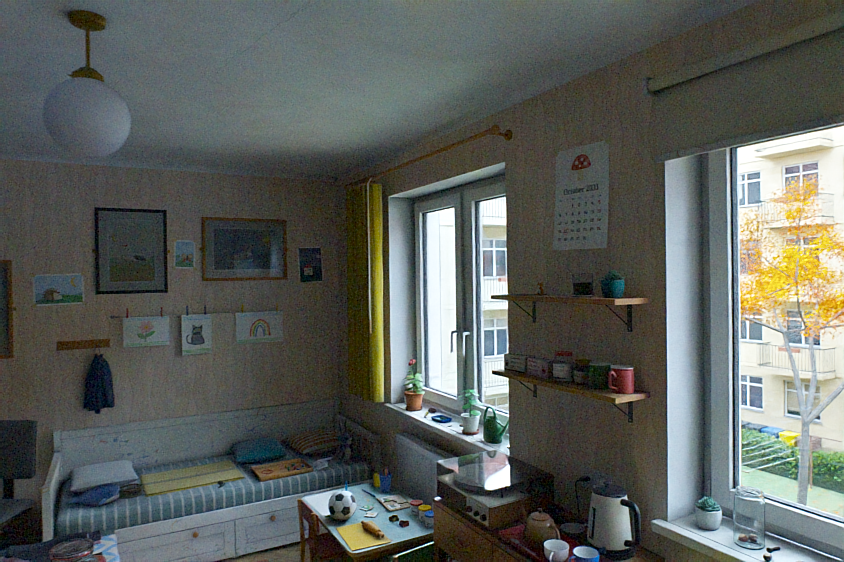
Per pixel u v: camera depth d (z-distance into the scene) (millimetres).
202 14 1792
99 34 1917
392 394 3884
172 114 2874
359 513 3069
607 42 2063
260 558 3501
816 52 1502
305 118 2998
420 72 2348
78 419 3808
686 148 1856
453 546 2305
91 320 3848
